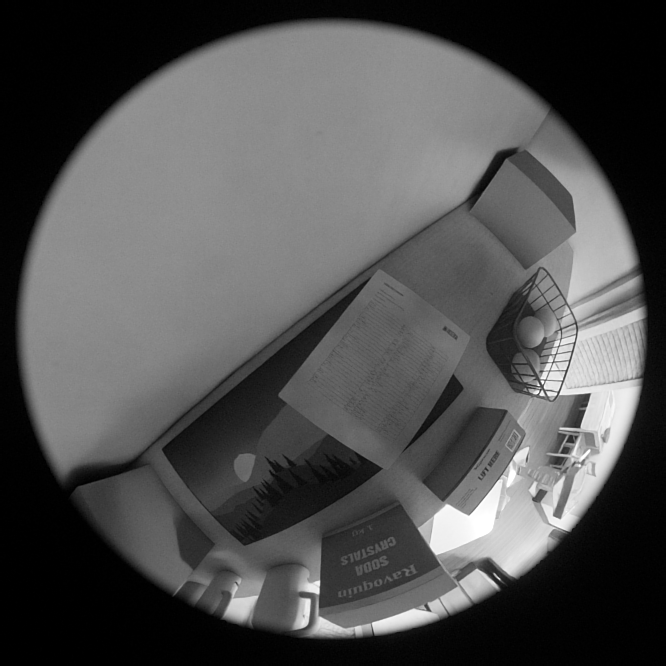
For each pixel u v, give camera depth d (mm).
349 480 278
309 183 124
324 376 320
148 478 228
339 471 282
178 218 80
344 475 280
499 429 227
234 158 74
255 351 322
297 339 335
